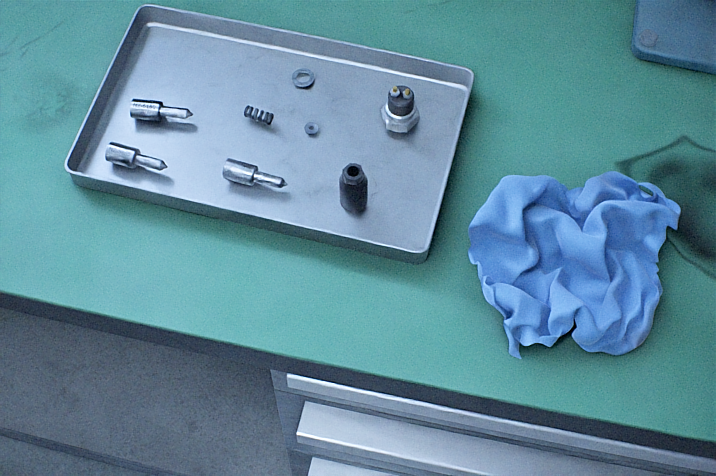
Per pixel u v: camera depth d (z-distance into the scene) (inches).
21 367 59.14
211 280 34.13
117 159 35.53
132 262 34.45
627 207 33.27
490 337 33.16
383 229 34.91
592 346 32.57
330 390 35.38
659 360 32.74
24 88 37.74
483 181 35.77
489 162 36.12
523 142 36.49
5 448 64.83
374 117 36.95
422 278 34.12
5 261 34.49
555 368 32.66
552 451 39.72
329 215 35.17
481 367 32.70
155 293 33.93
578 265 33.98
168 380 58.79
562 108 37.14
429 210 35.23
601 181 34.51
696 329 33.21
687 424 31.75
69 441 57.13
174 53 38.33
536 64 38.03
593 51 38.31
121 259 34.50
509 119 36.93
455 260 34.41
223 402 58.19
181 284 34.07
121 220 35.17
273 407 58.05
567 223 33.19
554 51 38.31
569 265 34.07
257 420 57.70
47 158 36.33
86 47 38.56
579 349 32.94
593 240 32.79
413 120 36.12
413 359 32.84
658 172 35.88
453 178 35.83
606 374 32.55
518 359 32.81
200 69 37.98
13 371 59.02
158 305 33.74
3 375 58.91
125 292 33.95
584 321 31.87
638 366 32.65
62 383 58.70
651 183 35.71
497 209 33.03
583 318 31.88
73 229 35.03
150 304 33.75
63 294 33.93
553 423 32.99
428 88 37.51
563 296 32.40
